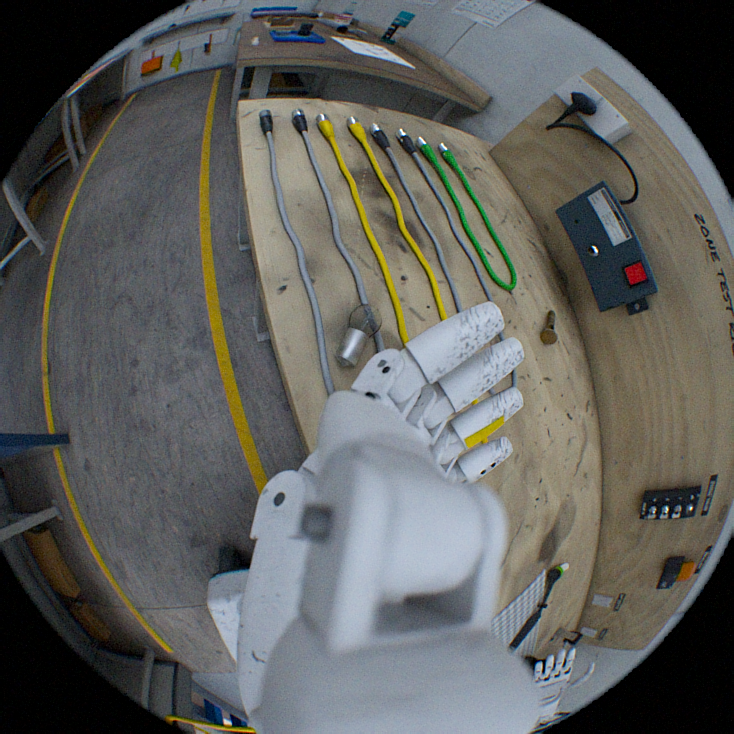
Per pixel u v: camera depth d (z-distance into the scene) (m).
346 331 0.197
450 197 0.278
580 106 0.132
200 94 1.041
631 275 0.188
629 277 0.191
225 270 0.990
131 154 0.820
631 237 0.172
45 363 0.573
